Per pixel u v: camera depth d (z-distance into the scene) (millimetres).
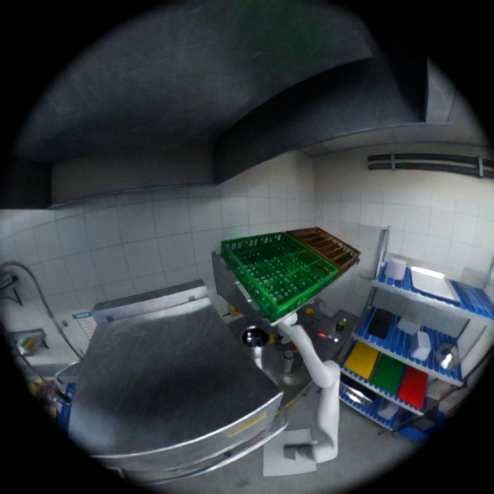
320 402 326
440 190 398
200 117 312
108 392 169
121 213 533
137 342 406
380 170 758
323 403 312
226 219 883
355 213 1043
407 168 557
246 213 956
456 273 352
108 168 433
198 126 371
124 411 141
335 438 189
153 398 216
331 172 1135
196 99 220
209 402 244
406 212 668
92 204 426
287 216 1187
